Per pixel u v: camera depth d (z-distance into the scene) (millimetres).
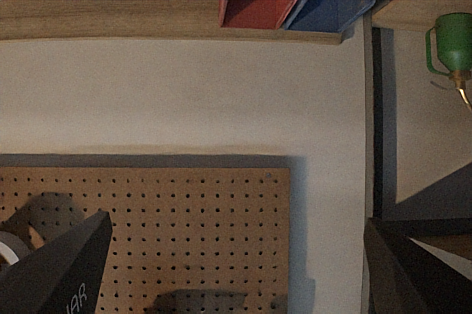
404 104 761
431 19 679
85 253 78
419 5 617
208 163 733
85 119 716
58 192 689
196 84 730
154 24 703
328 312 753
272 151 742
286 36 721
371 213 722
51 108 711
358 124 754
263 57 739
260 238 742
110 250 697
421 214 765
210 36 710
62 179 689
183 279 707
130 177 698
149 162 725
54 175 688
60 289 66
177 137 729
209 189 709
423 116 764
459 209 772
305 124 746
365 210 749
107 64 718
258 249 716
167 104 727
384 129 758
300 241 747
